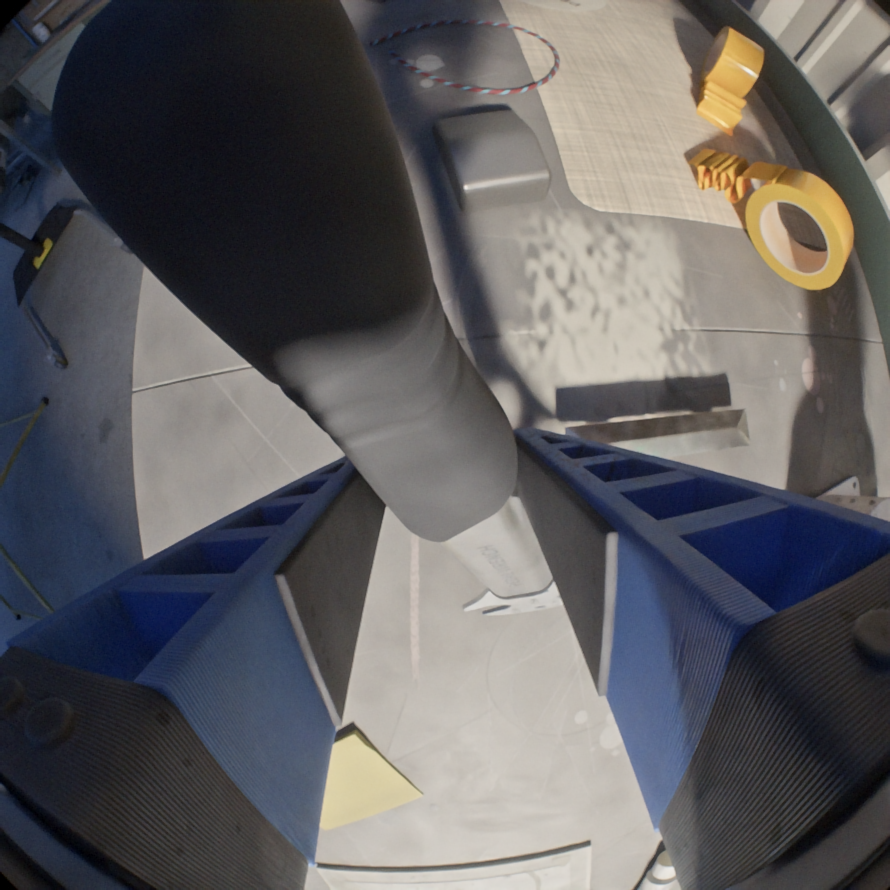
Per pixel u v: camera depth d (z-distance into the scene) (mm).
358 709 247
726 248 259
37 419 1156
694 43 270
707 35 272
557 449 69
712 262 259
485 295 257
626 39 267
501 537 103
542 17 268
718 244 259
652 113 262
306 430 253
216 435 253
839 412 255
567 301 257
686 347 256
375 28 269
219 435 253
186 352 255
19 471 1147
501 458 73
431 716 247
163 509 251
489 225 259
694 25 272
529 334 257
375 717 246
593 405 254
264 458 253
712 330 257
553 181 260
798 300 258
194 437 253
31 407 1157
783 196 195
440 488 72
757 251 260
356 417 54
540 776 244
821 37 139
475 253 258
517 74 265
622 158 259
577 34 267
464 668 248
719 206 258
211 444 253
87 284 1176
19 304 1080
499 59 266
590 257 258
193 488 252
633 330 256
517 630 249
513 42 268
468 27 269
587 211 260
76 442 1152
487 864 237
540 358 255
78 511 1143
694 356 256
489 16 270
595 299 257
